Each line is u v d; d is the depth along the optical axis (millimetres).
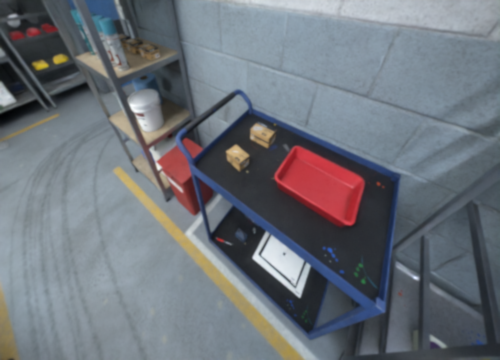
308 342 1039
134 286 1227
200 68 1206
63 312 1144
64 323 1109
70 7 2282
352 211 593
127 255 1355
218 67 1099
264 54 869
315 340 1044
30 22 2465
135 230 1477
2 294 1210
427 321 578
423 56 548
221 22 931
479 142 564
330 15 641
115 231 1474
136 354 1019
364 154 809
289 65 820
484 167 585
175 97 1602
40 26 2650
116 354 1020
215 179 738
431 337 676
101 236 1449
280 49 809
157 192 1709
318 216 628
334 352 1011
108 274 1276
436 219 677
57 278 1265
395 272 859
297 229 600
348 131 800
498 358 342
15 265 1323
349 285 477
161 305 1159
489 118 527
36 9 2566
